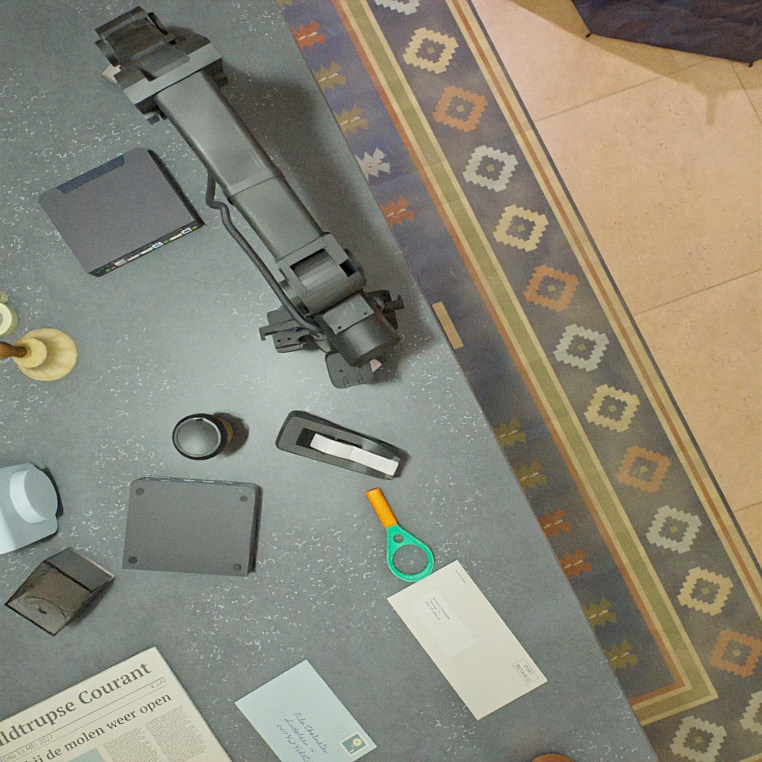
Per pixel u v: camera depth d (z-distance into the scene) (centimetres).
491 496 96.3
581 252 175.6
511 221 175.7
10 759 93.9
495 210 175.8
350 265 67.1
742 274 176.3
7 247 96.9
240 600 95.6
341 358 78.8
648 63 177.9
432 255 175.3
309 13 177.1
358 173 97.6
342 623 95.6
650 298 175.9
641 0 163.3
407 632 95.6
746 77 178.0
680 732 171.9
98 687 94.3
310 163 97.6
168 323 96.8
